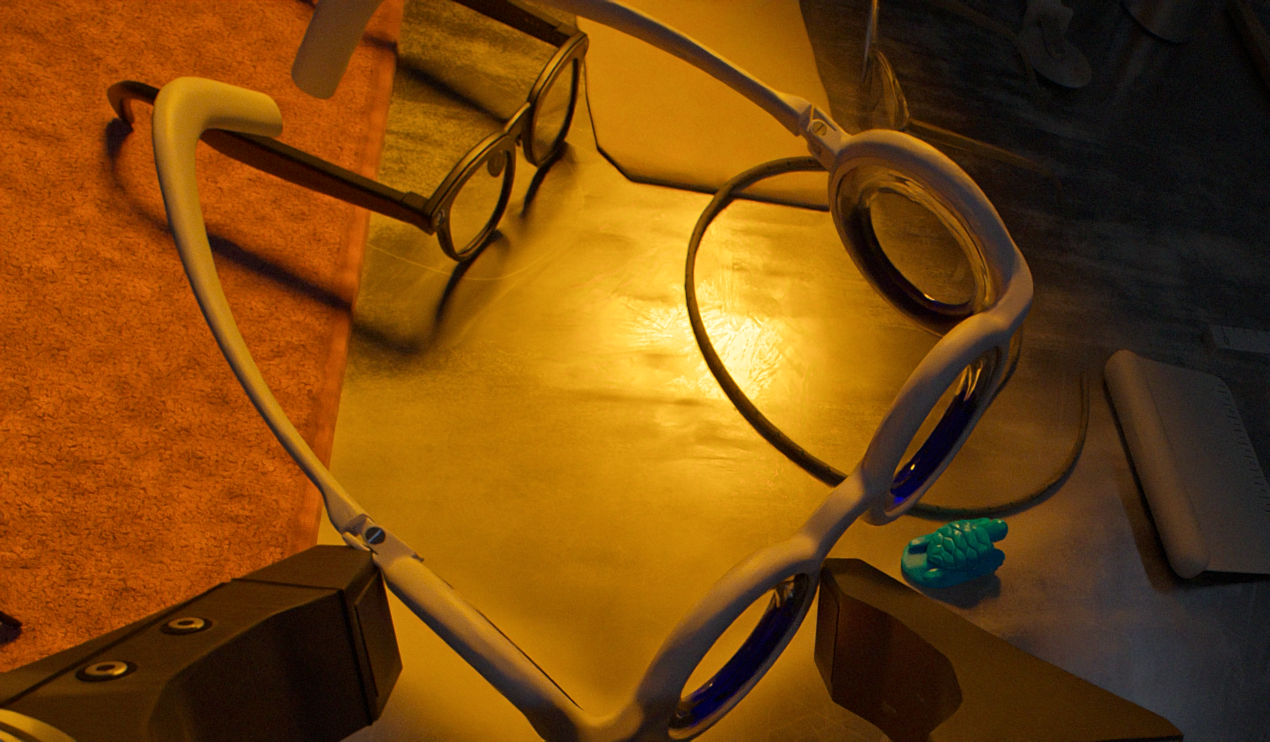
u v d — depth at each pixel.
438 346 0.337
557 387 0.349
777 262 0.418
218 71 0.341
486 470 0.325
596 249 0.382
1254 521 0.466
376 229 0.346
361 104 0.360
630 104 0.418
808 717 0.335
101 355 0.286
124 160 0.314
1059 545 0.417
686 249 0.401
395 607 0.294
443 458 0.321
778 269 0.417
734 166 0.428
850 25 0.510
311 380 0.309
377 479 0.309
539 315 0.359
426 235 0.353
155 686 0.096
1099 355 0.481
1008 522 0.410
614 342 0.367
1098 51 0.603
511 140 0.338
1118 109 0.584
